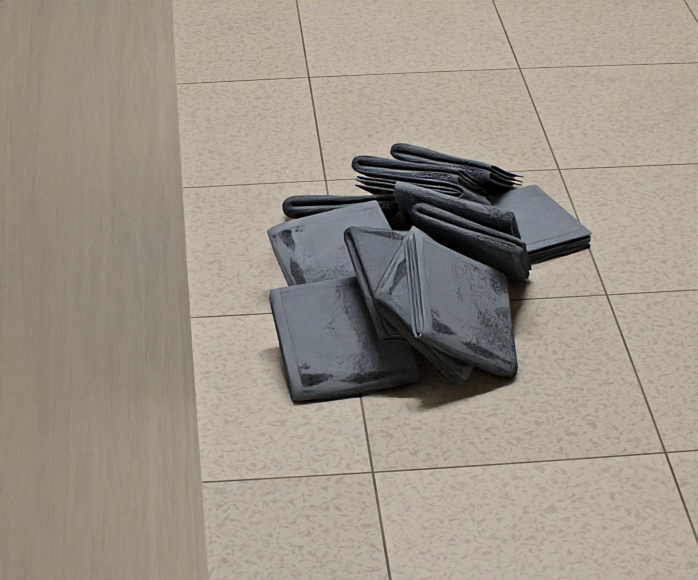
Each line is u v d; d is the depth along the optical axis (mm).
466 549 1939
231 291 2364
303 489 2026
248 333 2283
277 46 2977
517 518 1981
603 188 2581
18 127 648
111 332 927
